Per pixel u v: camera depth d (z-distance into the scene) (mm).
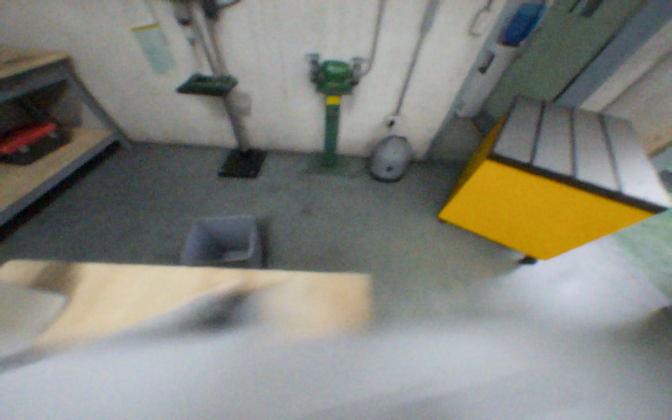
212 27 1505
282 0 1385
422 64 1668
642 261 1763
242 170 2065
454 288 1491
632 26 1568
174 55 1649
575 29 1914
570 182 1113
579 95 1875
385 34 1519
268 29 1508
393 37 1533
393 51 1602
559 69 2018
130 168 2045
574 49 1903
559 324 1383
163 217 1704
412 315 1353
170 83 1818
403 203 2004
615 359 1273
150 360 53
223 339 61
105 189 1851
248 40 1562
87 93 1901
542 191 1214
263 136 2235
